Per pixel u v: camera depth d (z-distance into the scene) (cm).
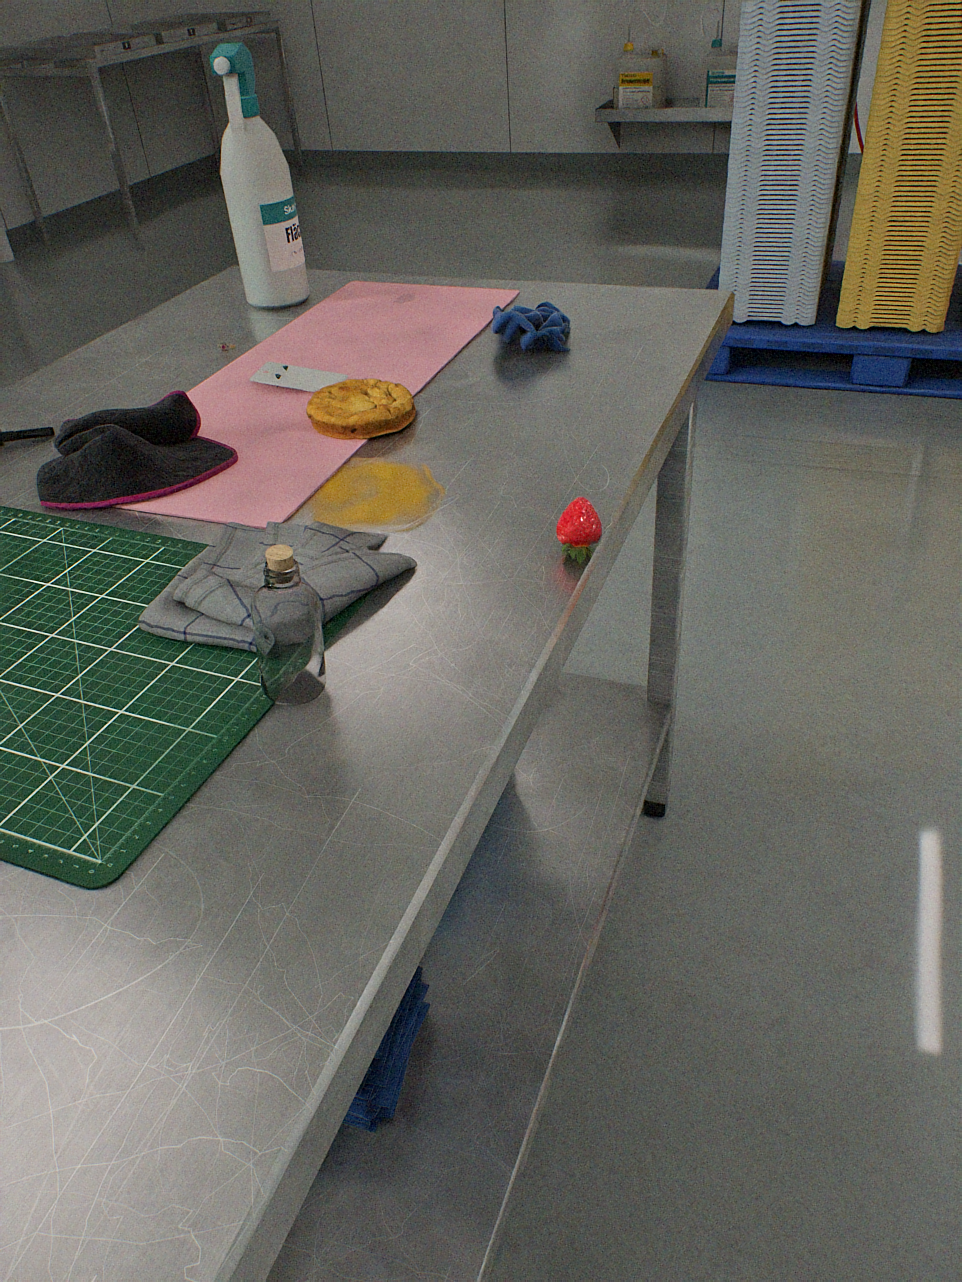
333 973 44.6
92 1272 35.4
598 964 142.6
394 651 63.8
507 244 451.2
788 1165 119.0
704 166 536.9
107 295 422.0
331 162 607.7
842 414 285.7
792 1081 127.2
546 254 434.6
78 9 502.3
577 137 551.0
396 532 76.2
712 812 164.9
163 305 125.9
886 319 290.6
